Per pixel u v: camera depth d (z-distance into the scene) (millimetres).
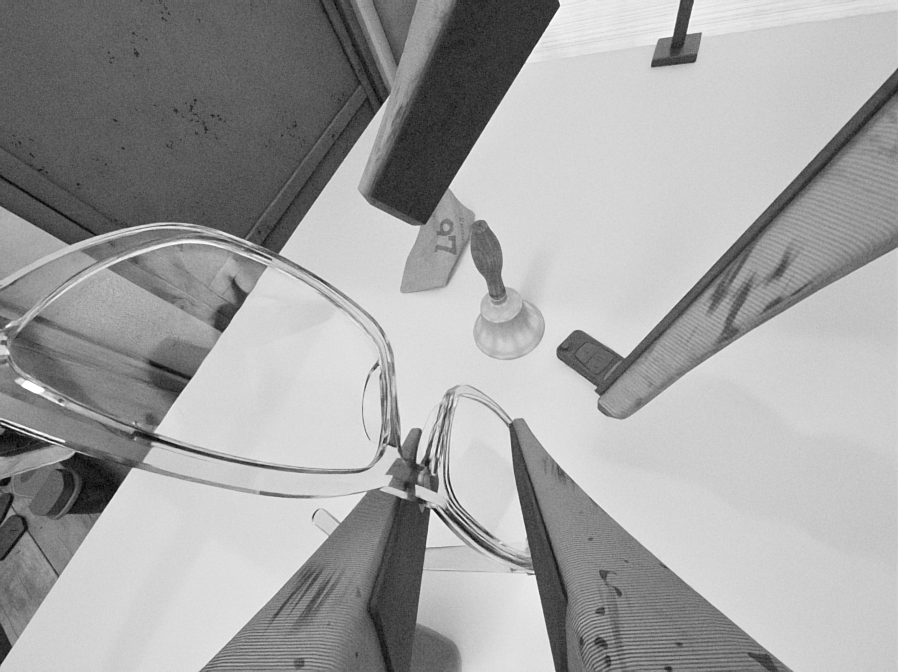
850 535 228
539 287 400
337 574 51
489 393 360
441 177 81
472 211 477
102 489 614
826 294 300
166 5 631
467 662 264
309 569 52
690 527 258
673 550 255
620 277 372
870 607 211
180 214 726
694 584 243
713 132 422
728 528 251
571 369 343
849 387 265
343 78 1011
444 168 80
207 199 765
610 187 434
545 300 389
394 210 81
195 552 386
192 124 709
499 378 364
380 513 63
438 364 396
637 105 487
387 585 51
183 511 418
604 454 299
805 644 213
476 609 278
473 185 522
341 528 60
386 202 77
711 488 265
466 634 272
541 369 354
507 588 278
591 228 415
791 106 402
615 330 347
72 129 563
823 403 266
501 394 355
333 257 552
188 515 413
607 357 322
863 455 244
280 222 935
